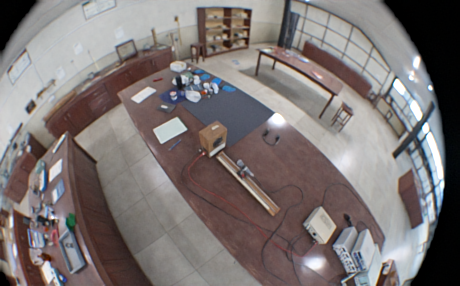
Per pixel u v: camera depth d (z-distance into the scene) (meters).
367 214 0.822
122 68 2.441
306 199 0.982
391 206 1.442
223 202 1.007
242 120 1.385
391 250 0.892
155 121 1.417
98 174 2.112
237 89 1.653
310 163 1.139
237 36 4.153
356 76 3.320
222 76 3.437
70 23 1.020
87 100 2.309
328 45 3.869
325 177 1.063
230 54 4.327
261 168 1.130
